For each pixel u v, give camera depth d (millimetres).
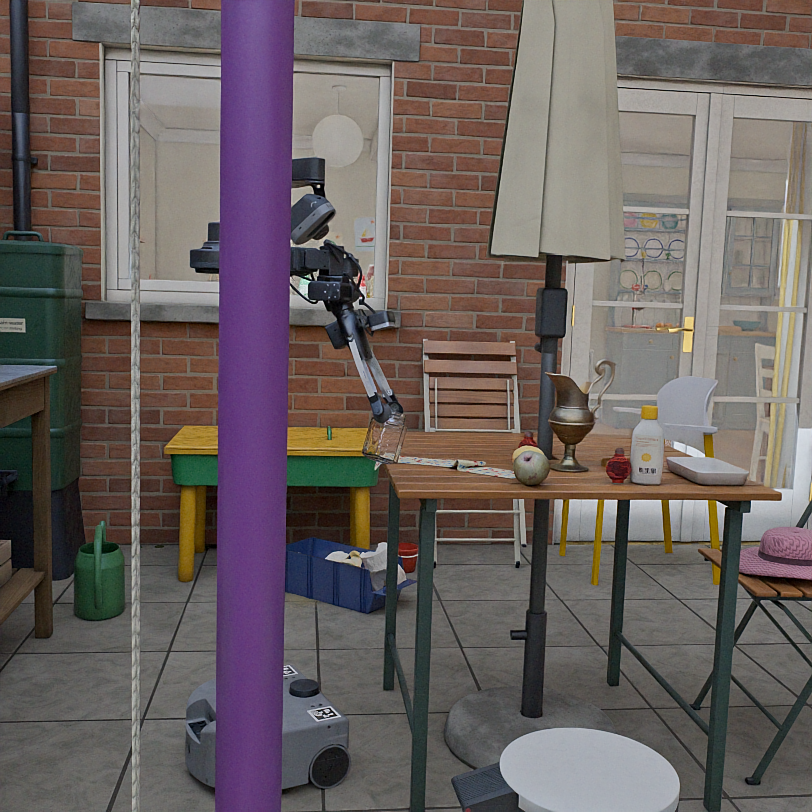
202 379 3944
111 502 3961
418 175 3944
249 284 341
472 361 3996
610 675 2666
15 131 3652
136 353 352
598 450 2368
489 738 2198
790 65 4063
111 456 3938
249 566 354
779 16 4040
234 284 343
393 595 2561
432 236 3983
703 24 4005
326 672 2706
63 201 3792
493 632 3078
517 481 1920
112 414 3918
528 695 2284
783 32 4052
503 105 3949
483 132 3953
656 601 3454
